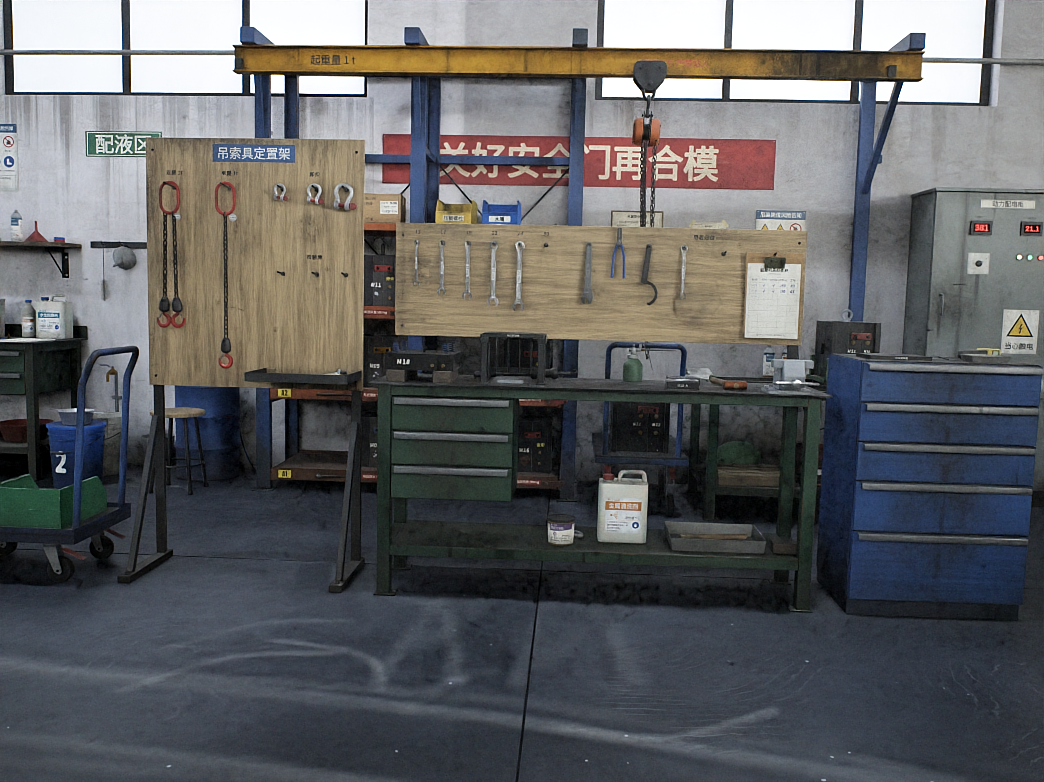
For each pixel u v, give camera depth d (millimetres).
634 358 3702
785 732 2481
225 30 5836
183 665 2829
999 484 3547
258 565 3884
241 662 2864
